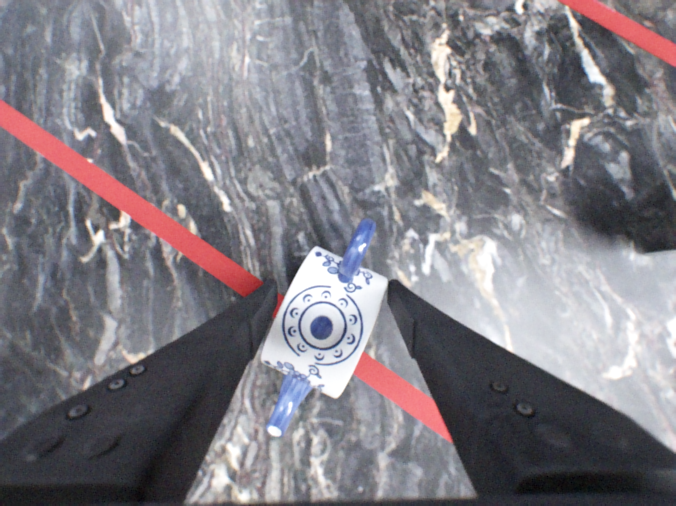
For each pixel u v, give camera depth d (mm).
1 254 163
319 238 161
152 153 168
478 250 158
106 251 162
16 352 156
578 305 154
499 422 53
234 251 160
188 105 171
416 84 170
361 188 163
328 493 146
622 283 155
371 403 150
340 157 166
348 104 169
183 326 156
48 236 163
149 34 177
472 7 175
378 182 164
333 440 148
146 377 64
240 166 166
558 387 62
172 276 160
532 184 162
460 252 158
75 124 171
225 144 168
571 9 174
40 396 153
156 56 175
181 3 179
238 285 158
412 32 174
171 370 67
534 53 171
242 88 172
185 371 67
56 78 174
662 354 150
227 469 148
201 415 61
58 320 158
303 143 167
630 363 150
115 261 161
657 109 166
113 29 178
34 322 158
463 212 161
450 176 163
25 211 165
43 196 166
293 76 172
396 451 147
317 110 169
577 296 154
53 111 172
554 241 158
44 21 179
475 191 162
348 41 174
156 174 166
